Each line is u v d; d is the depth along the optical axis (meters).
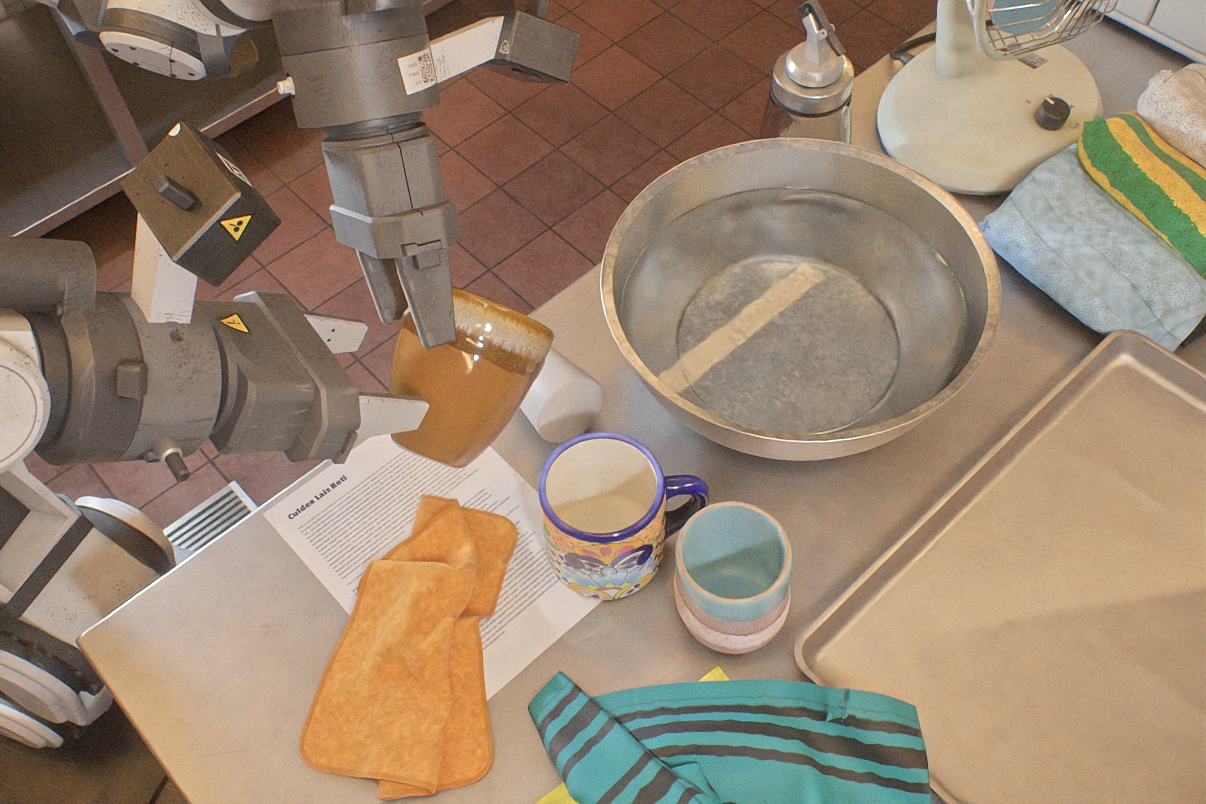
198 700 0.843
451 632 0.843
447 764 0.806
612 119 2.442
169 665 0.859
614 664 0.843
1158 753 0.791
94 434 0.576
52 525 1.140
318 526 0.918
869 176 0.981
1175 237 0.963
